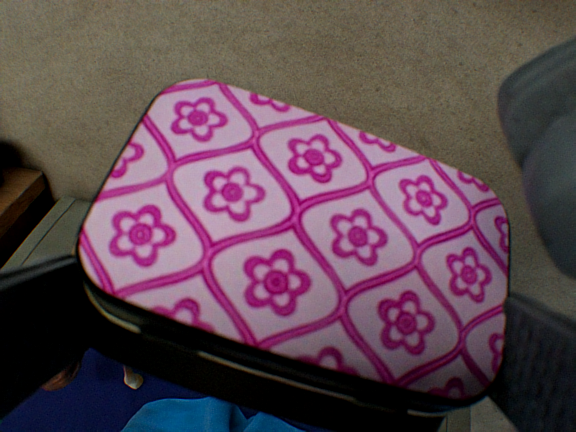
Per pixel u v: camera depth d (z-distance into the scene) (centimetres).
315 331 7.5
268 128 9.3
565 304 40.7
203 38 31.2
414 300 8.2
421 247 8.8
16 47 34.4
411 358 7.6
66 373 23.1
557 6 23.2
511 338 8.0
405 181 9.5
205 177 8.4
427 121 31.9
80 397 27.5
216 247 7.8
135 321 7.6
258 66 32.0
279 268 7.9
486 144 31.8
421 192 9.4
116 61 33.9
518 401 7.1
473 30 26.3
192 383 8.1
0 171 40.0
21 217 42.5
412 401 7.5
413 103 31.2
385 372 7.4
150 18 30.7
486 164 33.0
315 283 7.9
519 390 7.2
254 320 7.4
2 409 5.7
